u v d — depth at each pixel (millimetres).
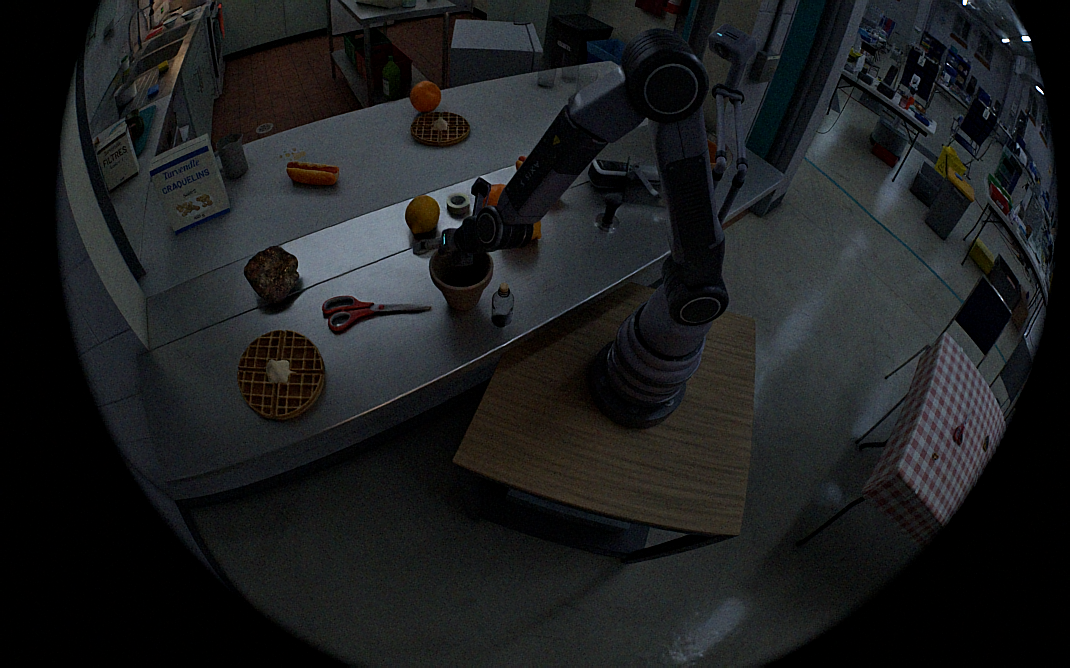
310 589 791
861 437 1466
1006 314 1074
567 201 1080
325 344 678
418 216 878
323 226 890
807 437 1530
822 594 866
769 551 1119
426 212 886
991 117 3551
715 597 981
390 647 686
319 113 2936
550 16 3406
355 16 2141
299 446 542
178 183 718
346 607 786
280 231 854
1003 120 9493
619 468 726
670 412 785
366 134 1184
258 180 966
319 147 1108
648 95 405
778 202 2829
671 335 653
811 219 2799
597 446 758
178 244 750
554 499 671
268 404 552
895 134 3922
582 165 490
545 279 880
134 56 1564
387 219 940
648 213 1090
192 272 708
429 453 1355
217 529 797
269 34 3706
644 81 398
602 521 1047
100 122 1053
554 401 824
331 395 609
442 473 1306
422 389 666
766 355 1874
